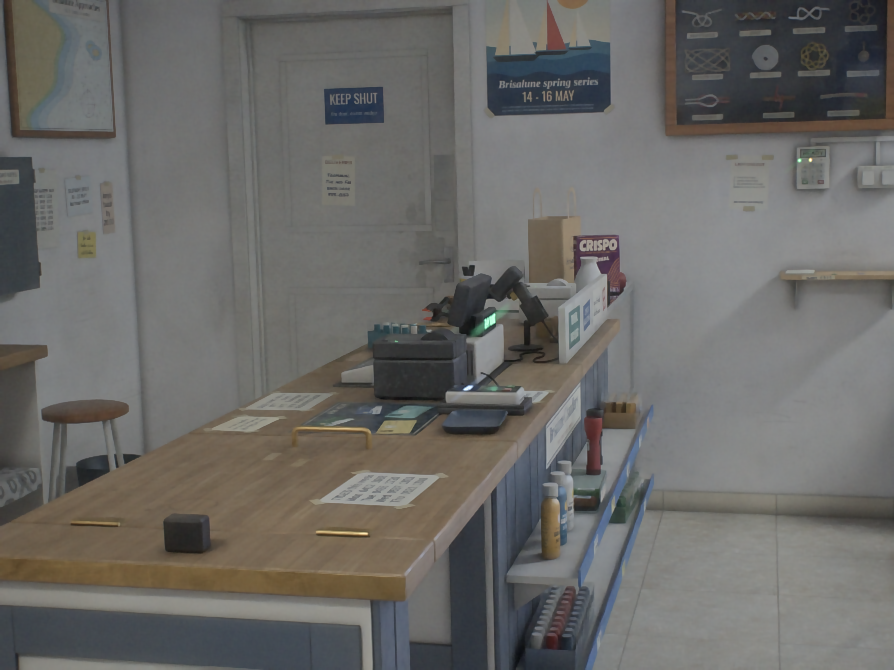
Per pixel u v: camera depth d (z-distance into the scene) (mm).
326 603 1860
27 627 1964
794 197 5287
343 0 5579
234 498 2238
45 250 5229
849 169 5227
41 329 5203
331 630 1855
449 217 5721
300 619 1872
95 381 5624
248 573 1863
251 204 5858
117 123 5803
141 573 1900
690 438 5504
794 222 5299
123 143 5858
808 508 5423
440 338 3079
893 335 5270
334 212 5835
